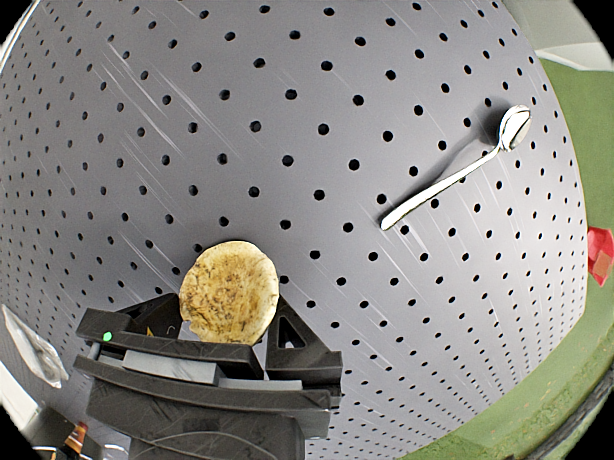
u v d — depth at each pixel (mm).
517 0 510
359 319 172
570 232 158
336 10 109
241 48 116
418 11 107
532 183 142
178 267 157
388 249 155
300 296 165
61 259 155
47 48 94
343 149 136
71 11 86
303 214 147
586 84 680
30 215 141
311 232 151
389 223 146
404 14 109
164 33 109
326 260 157
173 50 114
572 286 182
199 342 81
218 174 139
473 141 134
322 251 155
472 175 141
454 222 151
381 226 146
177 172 138
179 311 136
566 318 201
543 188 143
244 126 131
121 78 116
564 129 126
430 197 140
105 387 63
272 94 126
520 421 2108
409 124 132
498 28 105
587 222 994
